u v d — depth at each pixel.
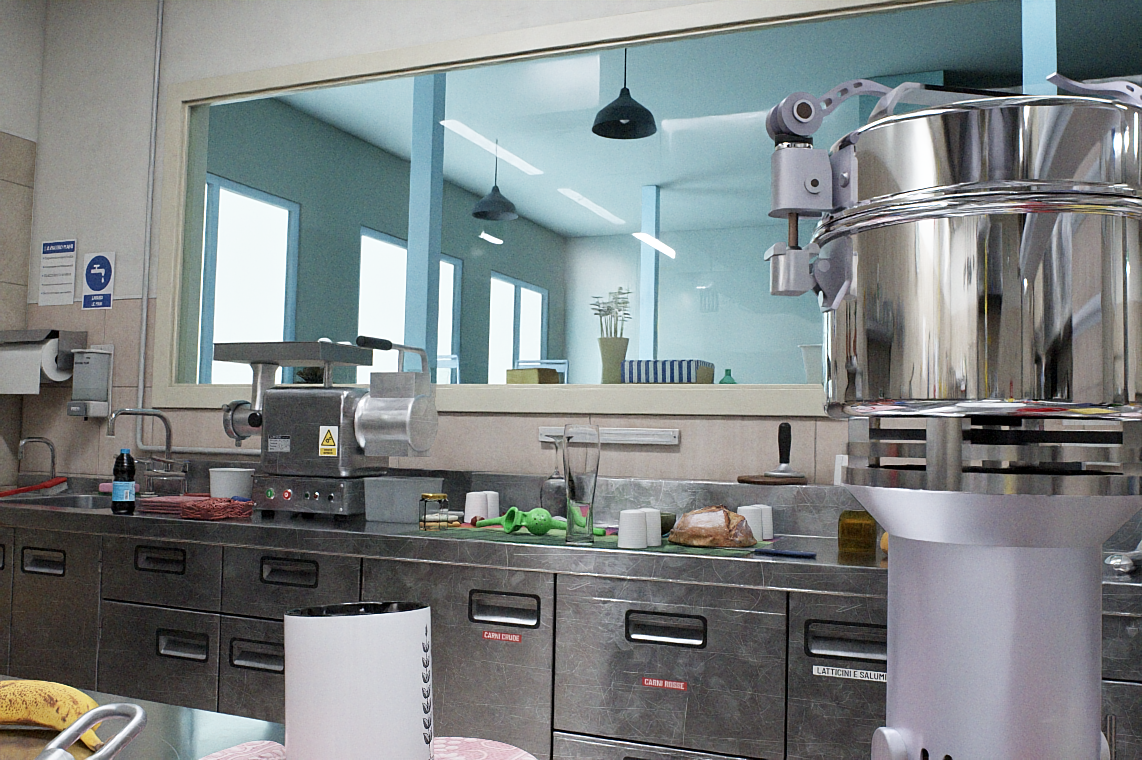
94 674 2.571
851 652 1.861
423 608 0.564
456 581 2.180
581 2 2.911
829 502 2.385
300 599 2.335
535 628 2.100
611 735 2.023
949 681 0.390
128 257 3.538
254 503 2.621
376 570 2.260
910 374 0.378
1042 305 0.358
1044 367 0.357
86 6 3.701
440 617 2.190
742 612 1.937
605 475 2.786
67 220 3.668
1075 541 0.381
